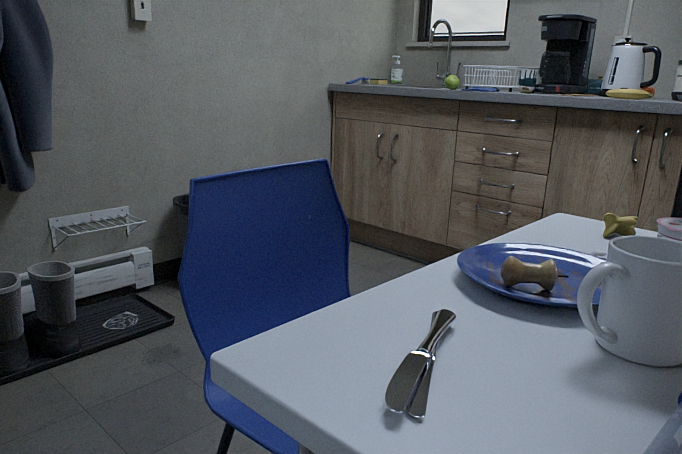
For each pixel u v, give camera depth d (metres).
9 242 1.989
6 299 1.631
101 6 2.043
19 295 1.678
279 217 1.023
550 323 0.533
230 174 0.921
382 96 2.788
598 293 0.591
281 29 2.684
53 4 1.923
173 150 2.396
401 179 2.805
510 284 0.595
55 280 1.728
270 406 0.401
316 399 0.396
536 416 0.385
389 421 0.374
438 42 3.127
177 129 2.388
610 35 2.524
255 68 2.622
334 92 3.013
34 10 1.802
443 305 0.565
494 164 2.427
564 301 0.565
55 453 1.384
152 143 2.316
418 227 2.787
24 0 1.769
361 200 3.026
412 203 2.785
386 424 0.370
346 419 0.374
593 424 0.378
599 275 0.444
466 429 0.368
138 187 2.313
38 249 2.069
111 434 1.462
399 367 0.421
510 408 0.393
